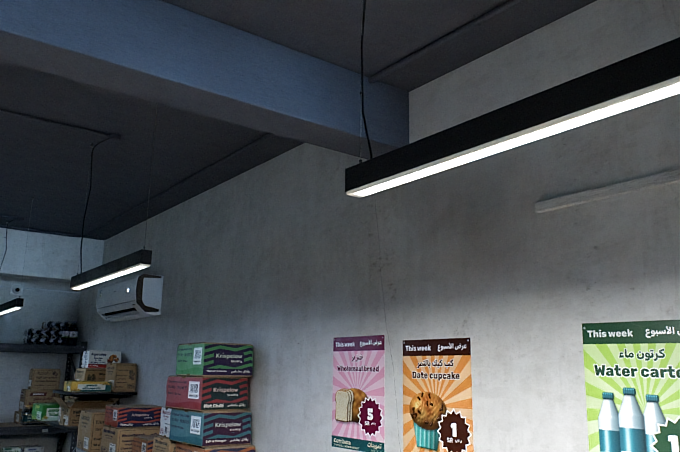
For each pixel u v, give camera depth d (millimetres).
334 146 3109
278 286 3969
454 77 2980
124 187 5023
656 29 2205
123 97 3355
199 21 2548
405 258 3064
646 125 2181
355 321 3300
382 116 3082
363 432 3115
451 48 2791
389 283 3131
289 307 3830
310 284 3686
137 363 5728
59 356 7355
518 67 2677
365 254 3317
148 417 4755
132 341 5917
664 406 1990
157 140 3977
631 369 2092
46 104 3461
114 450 4597
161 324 5412
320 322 3550
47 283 7412
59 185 4999
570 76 2461
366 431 3098
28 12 2146
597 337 2205
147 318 5696
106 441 4750
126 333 6082
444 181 2929
